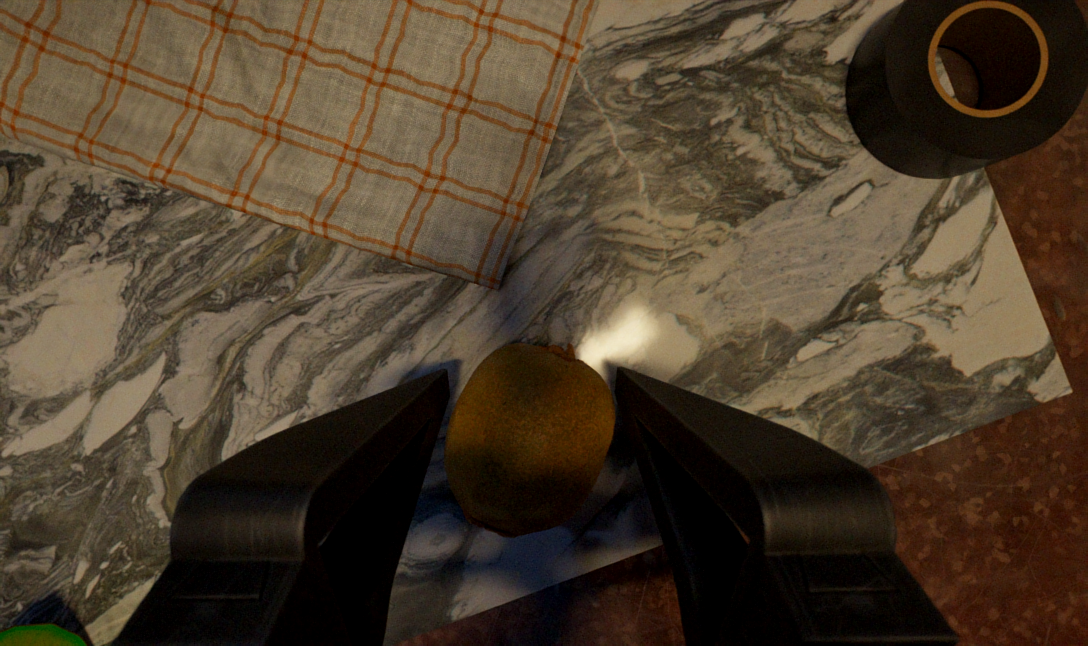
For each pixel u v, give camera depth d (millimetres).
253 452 82
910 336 162
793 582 65
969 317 162
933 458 163
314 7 162
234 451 169
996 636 163
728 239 164
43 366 171
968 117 142
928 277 162
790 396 164
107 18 164
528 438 123
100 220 170
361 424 96
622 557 166
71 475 171
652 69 164
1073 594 163
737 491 76
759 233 163
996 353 162
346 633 84
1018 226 162
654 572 166
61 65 164
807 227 163
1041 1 141
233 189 159
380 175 161
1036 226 162
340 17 162
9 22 160
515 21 160
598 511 166
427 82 161
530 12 160
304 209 158
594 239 165
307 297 168
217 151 162
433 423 131
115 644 59
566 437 125
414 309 167
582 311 165
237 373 169
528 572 167
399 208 159
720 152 163
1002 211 162
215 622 61
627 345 165
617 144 164
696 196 164
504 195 161
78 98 164
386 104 162
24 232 170
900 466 164
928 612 62
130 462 170
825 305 163
